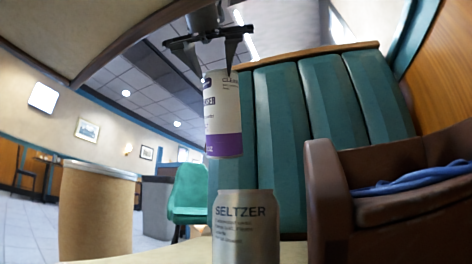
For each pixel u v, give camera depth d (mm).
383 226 74
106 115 3630
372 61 447
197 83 3400
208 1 112
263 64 624
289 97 523
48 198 1943
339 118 439
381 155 286
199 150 7507
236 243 119
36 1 68
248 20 1417
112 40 141
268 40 1639
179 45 274
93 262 148
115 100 3853
